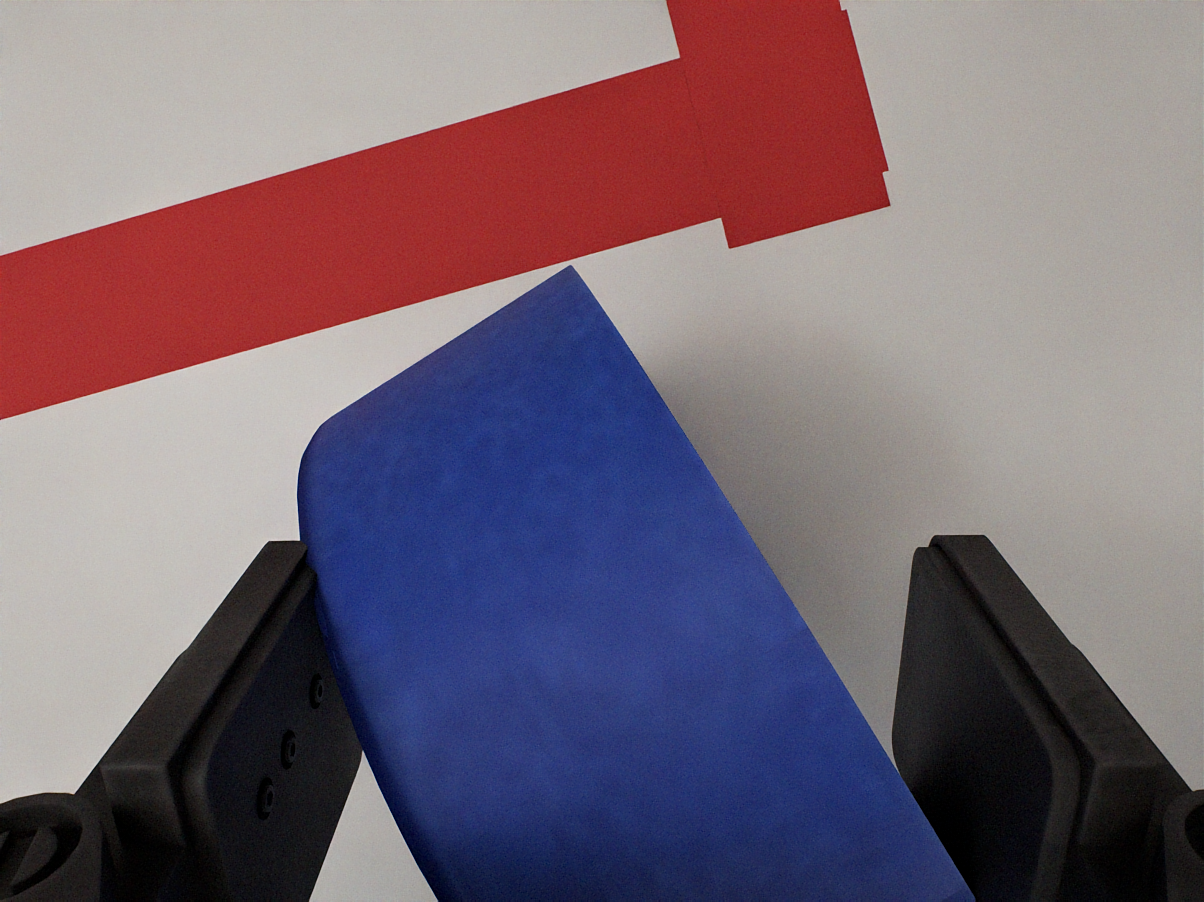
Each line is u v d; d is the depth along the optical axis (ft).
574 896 0.283
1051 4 0.640
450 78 0.662
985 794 0.282
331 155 0.667
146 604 0.684
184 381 0.678
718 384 0.658
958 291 0.648
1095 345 0.645
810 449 0.656
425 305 0.667
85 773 0.690
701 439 0.660
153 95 0.673
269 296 0.672
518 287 0.663
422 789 0.291
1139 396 0.644
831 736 0.278
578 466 0.312
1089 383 0.645
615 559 0.295
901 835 0.282
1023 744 0.255
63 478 0.684
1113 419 0.645
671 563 0.290
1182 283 0.640
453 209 0.664
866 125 0.647
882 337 0.652
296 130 0.668
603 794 0.283
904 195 0.648
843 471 0.656
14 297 0.681
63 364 0.681
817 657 0.279
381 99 0.665
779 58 0.649
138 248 0.676
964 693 0.299
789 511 0.658
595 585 0.294
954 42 0.643
